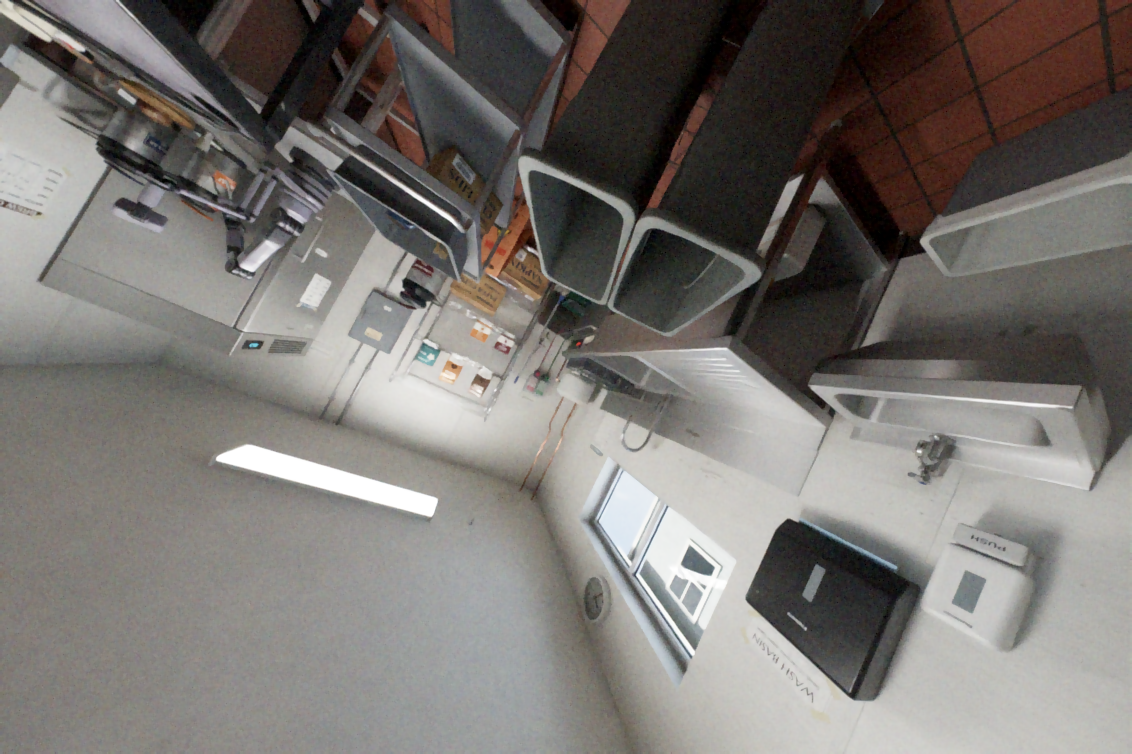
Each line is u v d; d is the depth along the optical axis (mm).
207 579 956
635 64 533
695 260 969
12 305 1322
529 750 936
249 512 1265
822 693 752
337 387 2400
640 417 2063
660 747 1018
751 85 534
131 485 1130
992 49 632
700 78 678
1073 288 701
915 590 677
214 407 1857
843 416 908
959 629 583
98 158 1346
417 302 1305
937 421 732
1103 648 502
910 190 934
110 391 1552
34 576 775
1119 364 606
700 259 955
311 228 1716
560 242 936
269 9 1179
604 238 988
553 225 816
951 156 817
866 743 663
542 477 2925
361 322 2378
